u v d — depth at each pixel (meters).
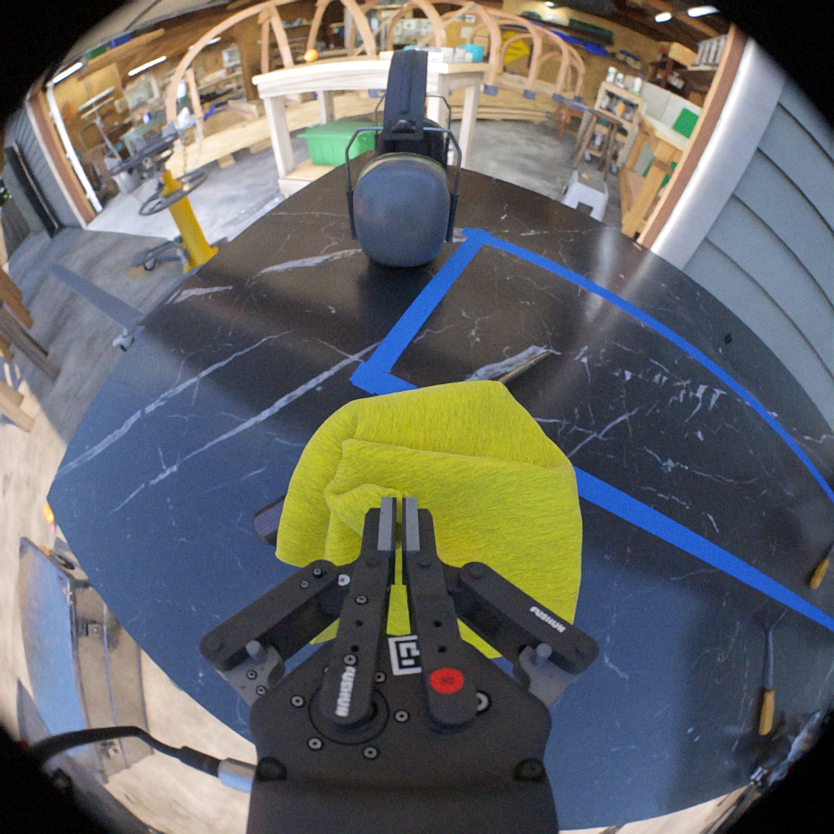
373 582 0.105
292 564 0.179
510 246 0.326
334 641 0.077
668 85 1.550
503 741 0.053
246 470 0.219
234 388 0.245
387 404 0.202
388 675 0.074
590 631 0.180
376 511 0.148
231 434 0.230
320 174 1.273
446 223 0.244
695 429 0.246
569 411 0.247
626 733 0.138
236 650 0.072
